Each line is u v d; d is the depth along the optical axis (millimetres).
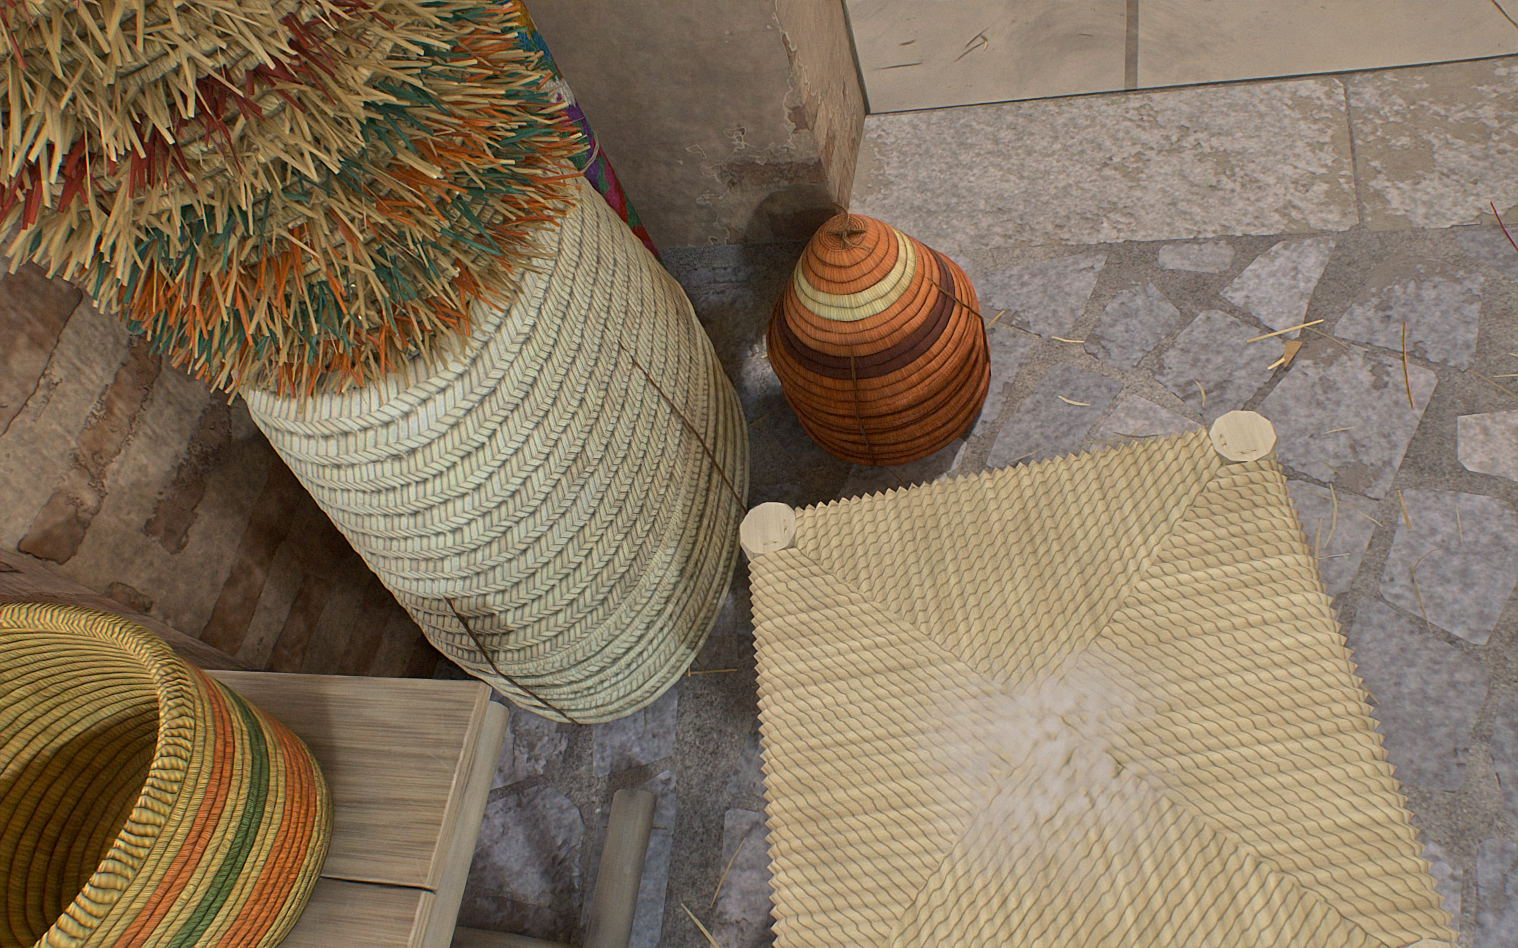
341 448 632
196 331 553
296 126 464
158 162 452
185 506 738
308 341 560
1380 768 453
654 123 1034
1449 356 903
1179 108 1114
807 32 981
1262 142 1065
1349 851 438
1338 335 941
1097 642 508
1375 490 863
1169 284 1014
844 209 855
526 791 925
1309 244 993
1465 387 889
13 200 438
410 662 975
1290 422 911
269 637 816
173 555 729
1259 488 525
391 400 613
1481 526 828
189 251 497
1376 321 937
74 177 437
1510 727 755
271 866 530
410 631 974
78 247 475
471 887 898
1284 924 431
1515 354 892
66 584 668
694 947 827
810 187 1085
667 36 937
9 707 595
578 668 822
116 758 647
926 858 480
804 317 894
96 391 673
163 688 471
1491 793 740
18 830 611
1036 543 541
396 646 956
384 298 565
